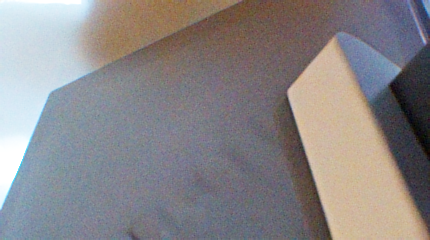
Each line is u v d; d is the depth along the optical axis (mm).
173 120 124
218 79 127
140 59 150
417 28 111
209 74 130
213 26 146
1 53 169
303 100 60
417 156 51
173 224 101
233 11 147
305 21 129
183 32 150
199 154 112
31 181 130
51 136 141
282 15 135
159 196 108
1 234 121
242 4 147
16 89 173
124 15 165
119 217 108
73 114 144
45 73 171
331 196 51
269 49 127
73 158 130
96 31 167
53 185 125
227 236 94
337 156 53
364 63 61
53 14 165
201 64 135
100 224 109
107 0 164
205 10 164
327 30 123
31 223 119
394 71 65
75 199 118
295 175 56
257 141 107
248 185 100
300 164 56
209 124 117
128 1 164
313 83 60
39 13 165
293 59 121
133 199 110
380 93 57
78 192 120
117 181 117
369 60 62
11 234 119
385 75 62
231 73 127
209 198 102
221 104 120
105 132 132
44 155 136
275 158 102
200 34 146
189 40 146
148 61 147
